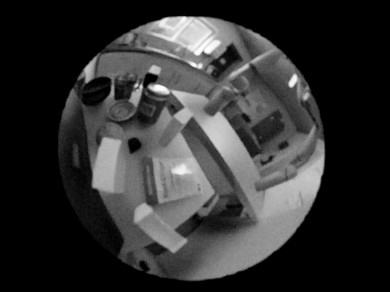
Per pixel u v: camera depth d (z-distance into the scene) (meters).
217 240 0.417
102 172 0.057
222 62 1.506
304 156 0.176
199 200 0.214
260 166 2.222
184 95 0.482
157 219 0.068
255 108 2.672
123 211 0.105
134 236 0.084
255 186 0.465
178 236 0.066
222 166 0.402
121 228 0.079
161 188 0.166
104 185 0.053
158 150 0.221
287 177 0.281
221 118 0.634
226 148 0.441
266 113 2.448
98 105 0.147
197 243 0.460
